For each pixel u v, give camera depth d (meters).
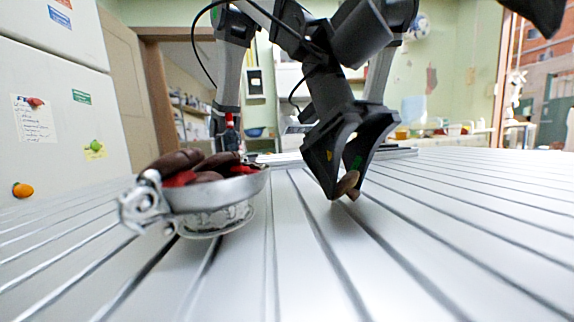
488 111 2.078
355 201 0.249
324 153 0.231
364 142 0.246
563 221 0.168
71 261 0.161
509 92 2.607
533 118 4.868
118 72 1.568
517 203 0.216
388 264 0.131
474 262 0.133
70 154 0.659
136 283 0.137
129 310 0.109
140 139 1.765
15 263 0.164
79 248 0.181
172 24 1.899
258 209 0.246
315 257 0.144
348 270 0.128
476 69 2.153
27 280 0.141
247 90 2.006
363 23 0.187
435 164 0.441
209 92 5.732
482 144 1.312
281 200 0.273
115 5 1.778
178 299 0.114
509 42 1.920
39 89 0.585
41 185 0.569
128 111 1.642
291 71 1.819
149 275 0.137
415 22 2.025
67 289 0.134
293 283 0.120
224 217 0.195
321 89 0.232
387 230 0.174
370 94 0.520
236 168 0.268
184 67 3.884
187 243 0.176
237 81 0.465
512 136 2.497
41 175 0.571
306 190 0.312
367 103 0.197
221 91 0.466
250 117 2.146
